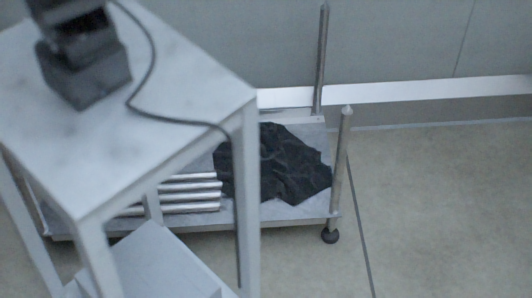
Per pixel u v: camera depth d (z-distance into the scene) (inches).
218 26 72.20
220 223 68.82
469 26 74.77
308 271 70.76
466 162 80.03
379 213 75.42
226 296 59.38
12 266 71.34
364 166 79.73
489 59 78.86
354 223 74.58
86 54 35.05
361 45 75.75
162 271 56.49
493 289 69.29
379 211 75.59
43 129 35.87
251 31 73.06
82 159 34.53
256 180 43.42
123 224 68.81
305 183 71.12
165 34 40.75
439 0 71.69
